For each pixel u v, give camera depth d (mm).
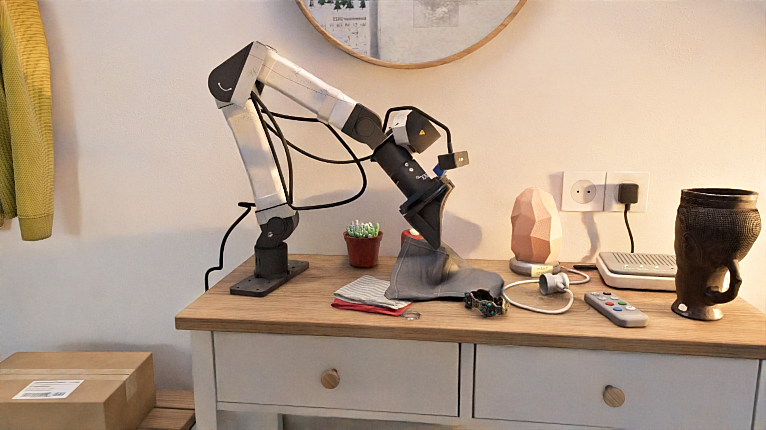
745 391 850
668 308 949
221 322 916
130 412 1202
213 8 1215
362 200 1258
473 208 1230
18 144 1183
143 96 1273
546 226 1099
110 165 1316
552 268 1105
